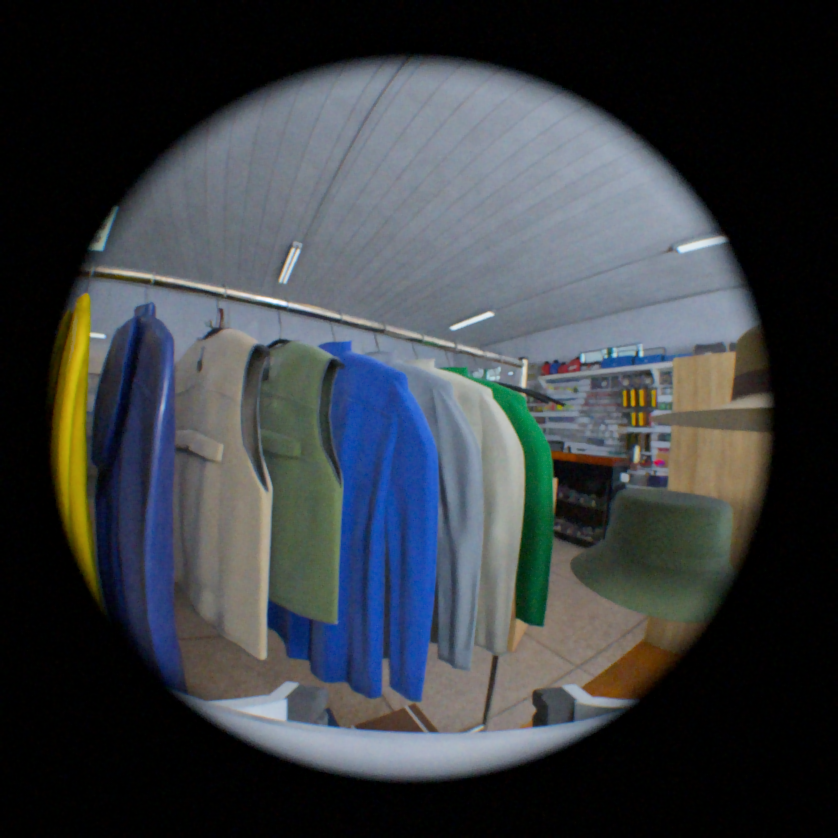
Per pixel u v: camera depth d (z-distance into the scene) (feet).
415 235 11.355
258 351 1.568
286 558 1.804
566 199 8.592
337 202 9.727
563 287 14.176
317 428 1.745
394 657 1.839
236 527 1.512
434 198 9.278
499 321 19.476
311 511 1.733
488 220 10.094
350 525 2.072
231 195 9.325
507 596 2.113
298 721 0.265
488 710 3.180
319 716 0.296
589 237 10.225
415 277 14.695
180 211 9.982
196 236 11.717
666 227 8.824
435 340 2.746
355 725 3.258
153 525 1.143
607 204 8.464
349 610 2.026
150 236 11.449
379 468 1.918
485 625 2.166
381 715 3.816
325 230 11.346
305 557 1.740
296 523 1.790
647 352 14.542
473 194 8.933
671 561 1.137
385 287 16.020
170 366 1.264
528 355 21.122
